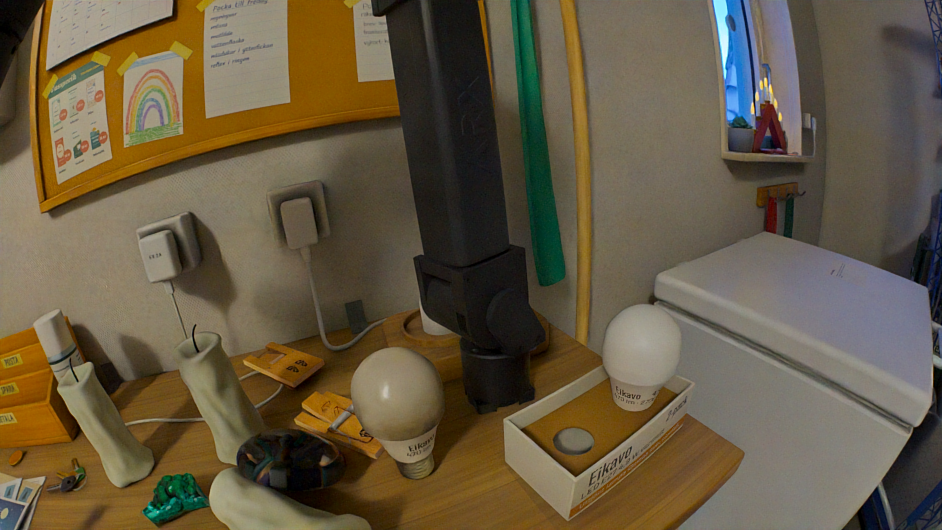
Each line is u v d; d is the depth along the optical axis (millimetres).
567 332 676
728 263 606
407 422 201
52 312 237
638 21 541
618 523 190
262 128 364
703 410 536
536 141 488
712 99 685
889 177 898
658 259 735
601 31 518
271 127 368
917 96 574
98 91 253
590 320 694
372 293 500
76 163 265
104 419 197
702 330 523
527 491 229
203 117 333
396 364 209
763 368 416
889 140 836
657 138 637
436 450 276
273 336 458
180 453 260
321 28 356
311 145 410
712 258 639
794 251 625
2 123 173
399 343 381
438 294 278
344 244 465
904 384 197
